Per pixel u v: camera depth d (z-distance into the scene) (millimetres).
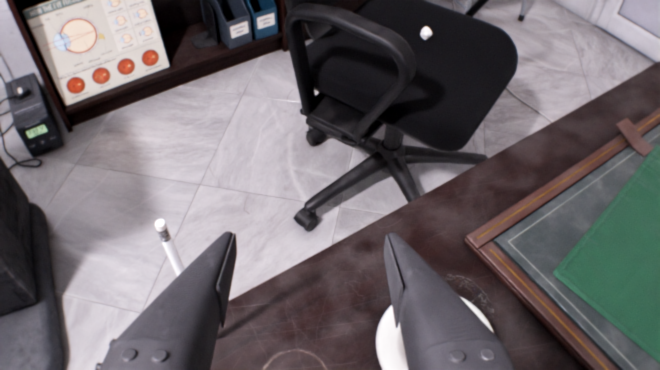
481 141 1698
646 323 443
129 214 1450
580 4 2279
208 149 1636
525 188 574
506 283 483
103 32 1576
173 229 1420
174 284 167
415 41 1220
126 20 1600
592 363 420
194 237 1404
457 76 1130
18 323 1126
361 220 1461
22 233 1213
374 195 1525
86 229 1408
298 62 1015
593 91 1916
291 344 443
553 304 460
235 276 1325
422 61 1164
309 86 1079
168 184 1531
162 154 1616
